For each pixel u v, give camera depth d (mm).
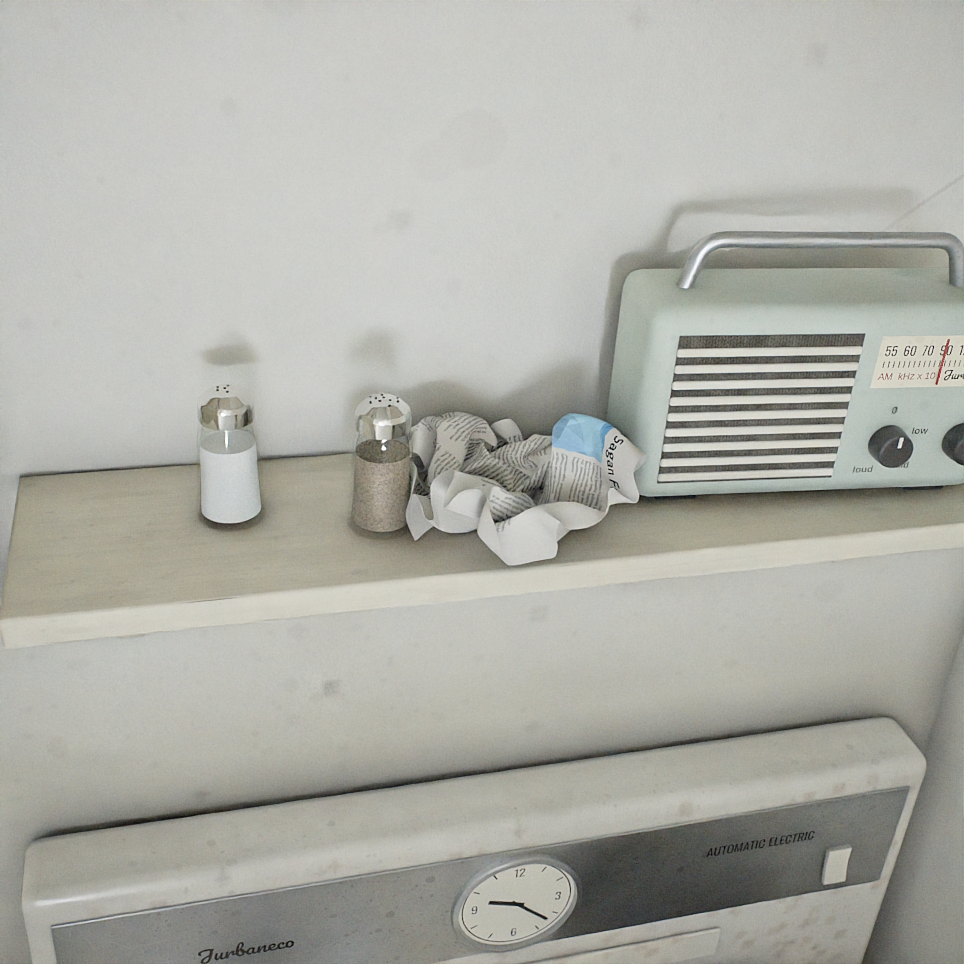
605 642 975
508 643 949
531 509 682
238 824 925
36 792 902
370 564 702
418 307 781
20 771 888
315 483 779
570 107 740
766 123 779
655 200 787
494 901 970
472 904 967
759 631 1015
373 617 901
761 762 1022
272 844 910
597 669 988
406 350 795
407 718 961
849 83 780
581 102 740
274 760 947
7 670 840
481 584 705
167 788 933
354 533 730
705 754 1027
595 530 750
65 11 640
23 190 681
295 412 797
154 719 896
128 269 719
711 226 807
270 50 677
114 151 683
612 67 734
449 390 819
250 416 699
